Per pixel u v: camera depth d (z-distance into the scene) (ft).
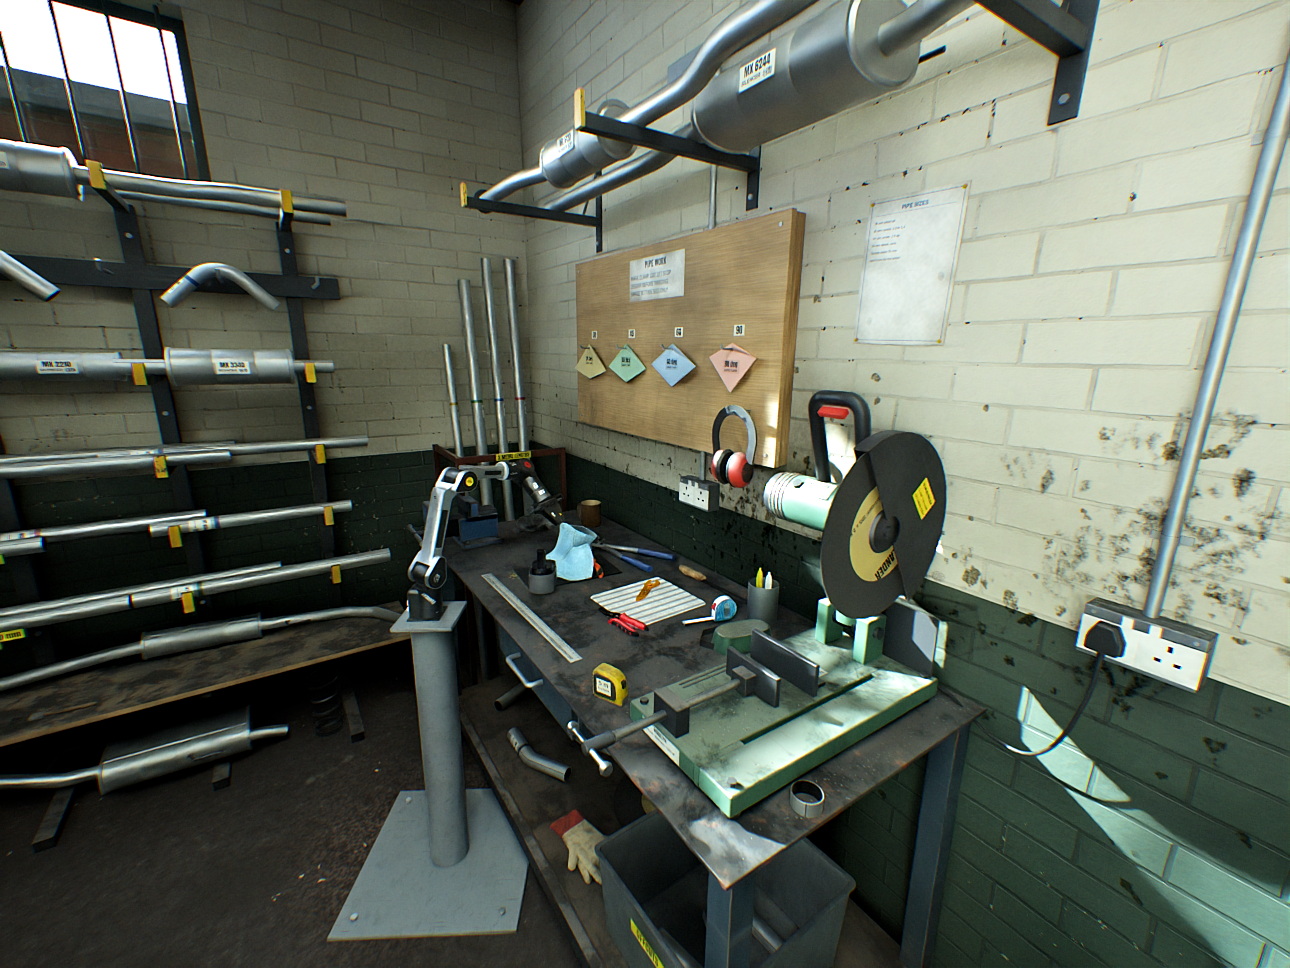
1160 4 2.646
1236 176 2.511
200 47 6.397
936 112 3.506
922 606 3.977
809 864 4.337
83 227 6.174
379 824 6.281
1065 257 3.049
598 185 5.694
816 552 4.728
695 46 5.180
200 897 5.473
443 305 8.359
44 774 6.312
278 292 7.037
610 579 5.648
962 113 3.385
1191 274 2.660
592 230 7.106
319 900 5.435
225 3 6.440
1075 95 2.919
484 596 5.241
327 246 7.416
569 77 7.107
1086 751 3.264
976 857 3.902
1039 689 3.426
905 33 2.906
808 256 4.423
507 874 5.652
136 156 6.390
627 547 6.384
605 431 7.477
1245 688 2.689
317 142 7.141
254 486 7.510
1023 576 3.417
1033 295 3.192
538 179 5.381
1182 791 2.932
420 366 8.353
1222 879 2.853
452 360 8.591
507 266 8.622
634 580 5.629
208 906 5.386
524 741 6.368
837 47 2.977
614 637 4.516
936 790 3.837
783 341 4.469
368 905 5.344
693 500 5.809
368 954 4.961
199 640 7.065
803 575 4.881
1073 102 2.929
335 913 5.312
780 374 4.529
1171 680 2.788
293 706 8.314
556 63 7.334
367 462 8.219
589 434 7.868
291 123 6.963
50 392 6.290
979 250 3.395
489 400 9.039
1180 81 2.619
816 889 4.299
